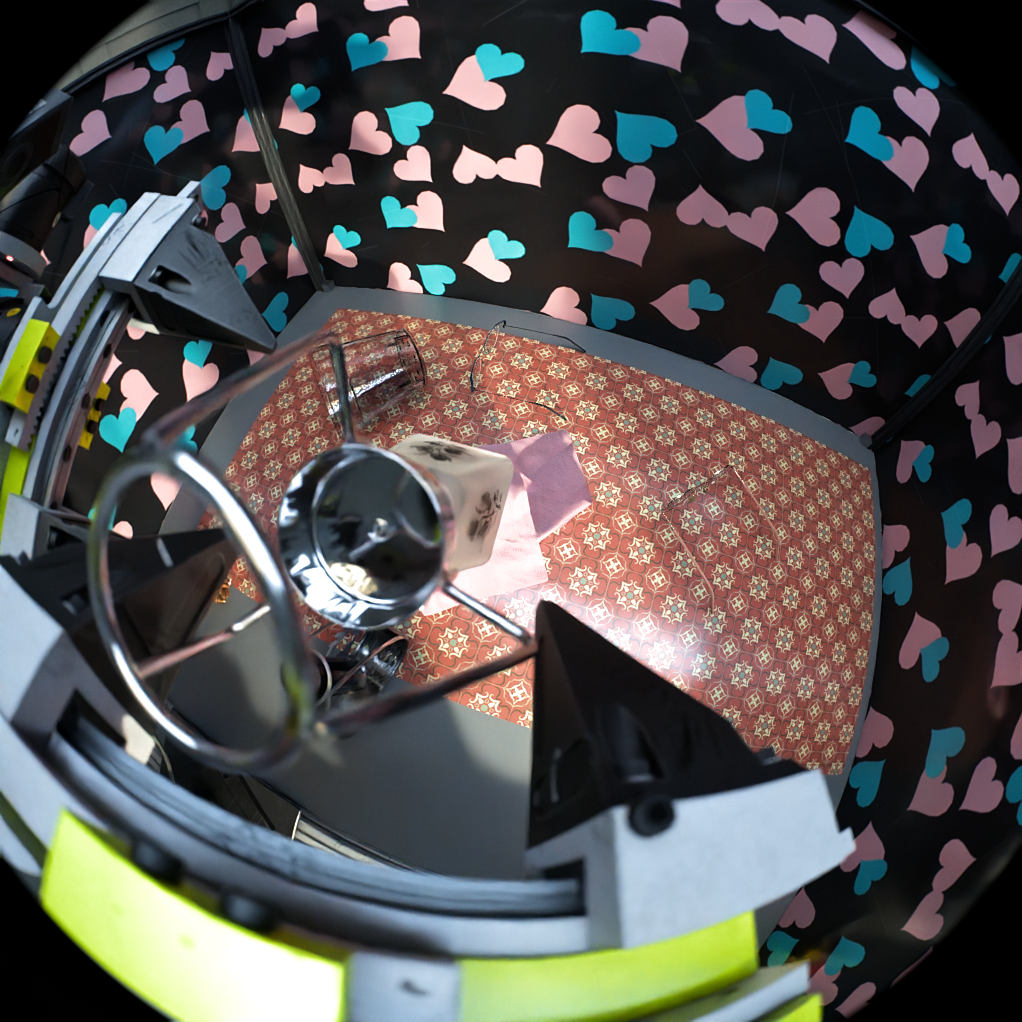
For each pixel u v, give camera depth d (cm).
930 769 16.2
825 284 33.1
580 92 24.8
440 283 59.8
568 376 54.4
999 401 17.6
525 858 5.5
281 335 61.4
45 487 6.3
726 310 45.3
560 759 5.8
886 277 26.1
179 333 10.7
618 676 7.1
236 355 53.5
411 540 9.9
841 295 32.9
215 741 35.0
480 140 34.0
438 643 41.0
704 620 40.9
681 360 55.9
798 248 31.3
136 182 19.2
